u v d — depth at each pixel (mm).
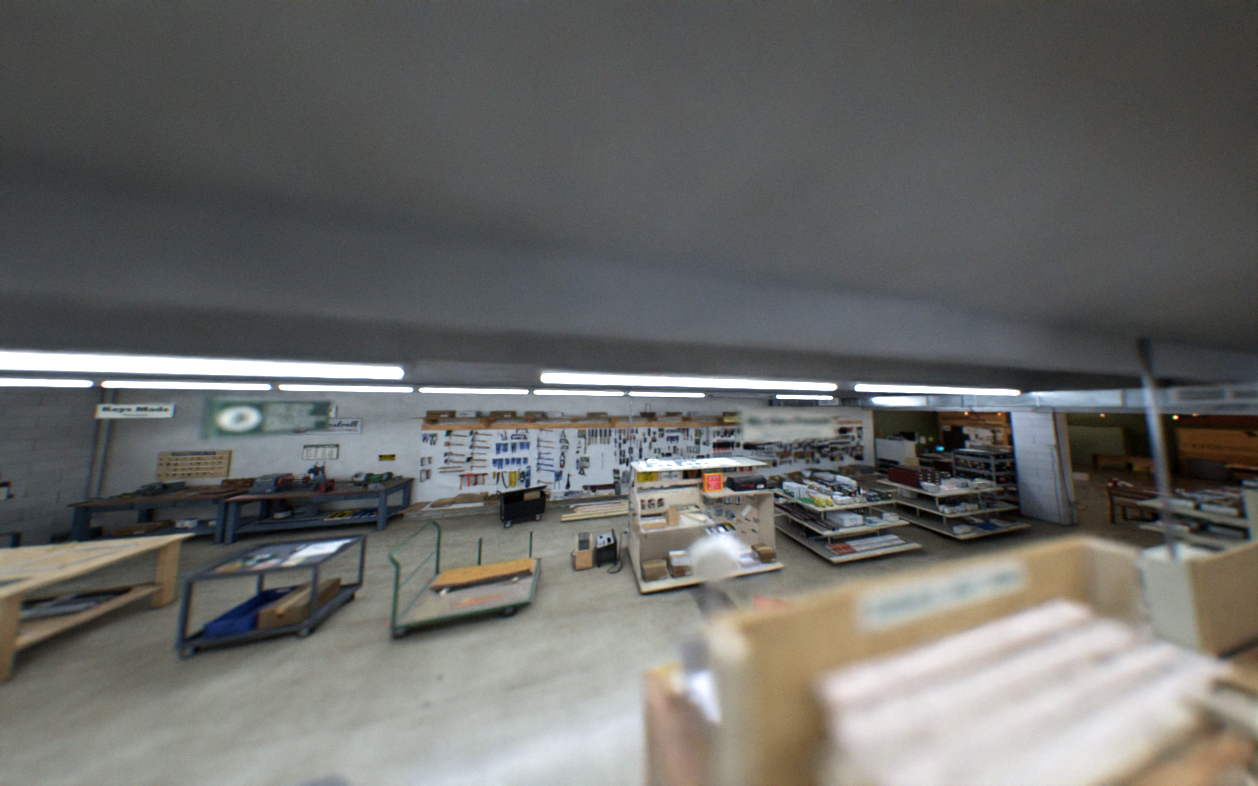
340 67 316
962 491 3826
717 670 546
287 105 356
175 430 3681
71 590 2474
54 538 3106
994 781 461
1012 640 740
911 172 451
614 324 718
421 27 282
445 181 476
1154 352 1491
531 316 664
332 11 271
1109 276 800
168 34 288
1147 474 7179
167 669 1745
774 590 2535
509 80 327
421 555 3087
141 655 1840
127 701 1556
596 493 4601
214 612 2224
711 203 523
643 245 661
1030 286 868
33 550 2134
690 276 761
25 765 1279
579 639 1989
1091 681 631
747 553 2963
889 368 2099
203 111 364
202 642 1830
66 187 460
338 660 1813
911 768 477
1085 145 403
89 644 1922
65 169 449
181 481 3553
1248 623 1372
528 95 343
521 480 4593
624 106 355
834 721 546
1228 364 1759
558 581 2645
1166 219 559
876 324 954
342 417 4162
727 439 5572
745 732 495
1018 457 4433
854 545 3117
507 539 3469
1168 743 646
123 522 3498
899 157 425
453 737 1397
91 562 1978
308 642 1949
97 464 3475
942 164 436
